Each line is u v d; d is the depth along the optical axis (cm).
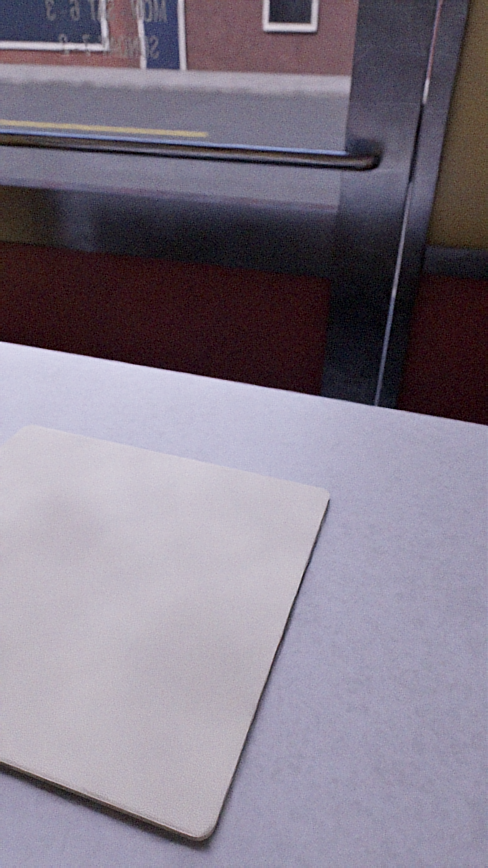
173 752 28.3
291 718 30.2
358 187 86.8
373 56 77.7
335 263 93.7
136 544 39.3
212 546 39.3
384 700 31.0
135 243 101.4
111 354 116.9
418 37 75.3
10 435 50.0
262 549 39.1
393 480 45.7
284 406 54.1
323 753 28.8
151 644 33.1
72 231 103.6
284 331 103.8
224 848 25.5
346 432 50.8
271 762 28.4
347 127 83.0
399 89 78.9
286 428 51.2
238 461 47.4
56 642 33.2
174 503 42.6
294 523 41.1
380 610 35.7
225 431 50.8
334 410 53.6
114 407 53.6
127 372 58.9
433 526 41.6
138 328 111.9
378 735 29.5
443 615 35.4
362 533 41.0
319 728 29.8
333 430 51.0
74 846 25.5
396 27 75.4
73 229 103.3
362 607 35.9
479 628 34.7
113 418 52.2
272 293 100.6
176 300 106.5
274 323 103.5
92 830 26.0
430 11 73.6
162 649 32.9
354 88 80.3
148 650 32.8
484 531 41.2
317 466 47.0
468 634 34.4
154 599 35.7
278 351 106.2
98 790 26.9
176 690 30.9
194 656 32.5
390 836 25.9
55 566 37.7
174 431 50.7
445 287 87.0
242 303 103.2
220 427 51.2
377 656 33.1
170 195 97.0
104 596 35.8
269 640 33.4
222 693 30.8
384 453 48.4
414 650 33.5
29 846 25.4
